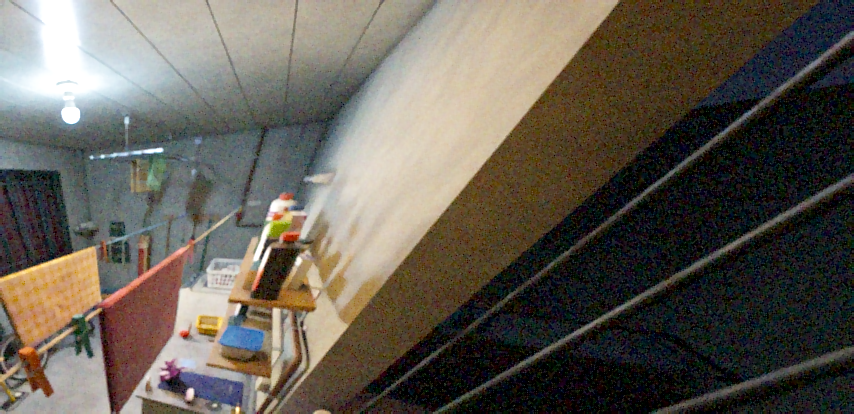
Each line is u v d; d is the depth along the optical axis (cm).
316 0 66.8
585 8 27.0
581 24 26.8
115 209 329.2
